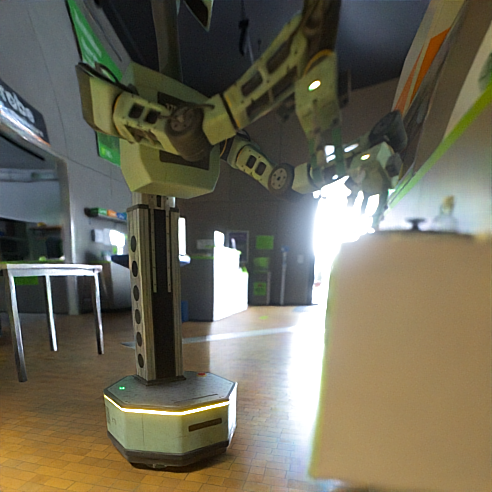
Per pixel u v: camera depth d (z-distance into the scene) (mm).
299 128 7785
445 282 234
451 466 273
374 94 7321
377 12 6039
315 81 695
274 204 8451
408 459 280
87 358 2960
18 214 8179
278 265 8877
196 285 5402
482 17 824
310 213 8328
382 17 6117
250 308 7981
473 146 546
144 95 956
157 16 1012
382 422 275
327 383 276
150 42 6380
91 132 5730
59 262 5824
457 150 605
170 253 1316
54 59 5138
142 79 947
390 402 269
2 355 3029
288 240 8638
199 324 5184
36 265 2228
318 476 303
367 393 271
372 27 6205
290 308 8207
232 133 807
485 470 267
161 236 1279
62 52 5279
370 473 291
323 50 708
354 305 254
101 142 5935
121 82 999
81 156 5553
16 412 1791
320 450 295
